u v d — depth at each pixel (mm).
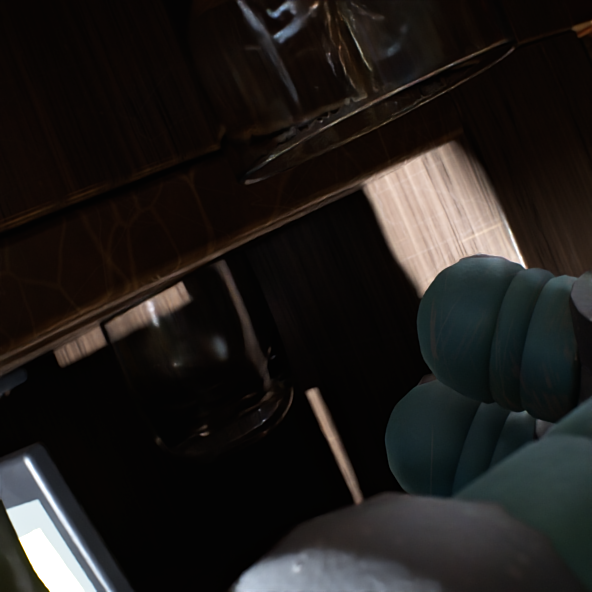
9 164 306
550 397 97
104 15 350
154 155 349
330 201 488
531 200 524
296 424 631
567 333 95
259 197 382
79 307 313
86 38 341
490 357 99
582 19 5012
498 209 503
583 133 594
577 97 602
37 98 320
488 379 100
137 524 765
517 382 98
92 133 333
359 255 564
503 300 99
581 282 98
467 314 100
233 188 374
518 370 98
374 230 553
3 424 842
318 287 588
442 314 101
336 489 627
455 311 100
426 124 475
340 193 433
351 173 425
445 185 518
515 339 97
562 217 544
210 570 647
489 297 99
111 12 352
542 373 96
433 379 123
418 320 106
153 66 360
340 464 619
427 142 471
